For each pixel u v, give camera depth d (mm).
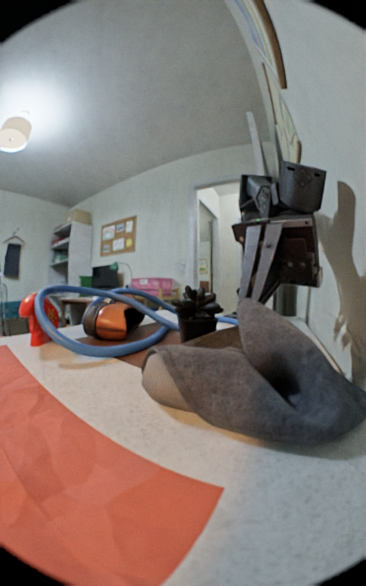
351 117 93
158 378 137
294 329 124
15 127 637
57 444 82
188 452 96
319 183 185
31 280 2515
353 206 170
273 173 1582
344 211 204
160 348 156
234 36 383
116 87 838
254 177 442
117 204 2512
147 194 2265
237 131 1482
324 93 116
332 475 54
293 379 124
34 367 189
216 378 122
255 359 133
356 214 166
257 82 808
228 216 3070
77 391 158
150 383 139
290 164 192
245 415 99
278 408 92
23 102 574
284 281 269
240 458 88
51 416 109
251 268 190
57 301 2985
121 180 2446
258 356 130
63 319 2265
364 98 53
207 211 2701
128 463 82
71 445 85
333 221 262
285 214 228
